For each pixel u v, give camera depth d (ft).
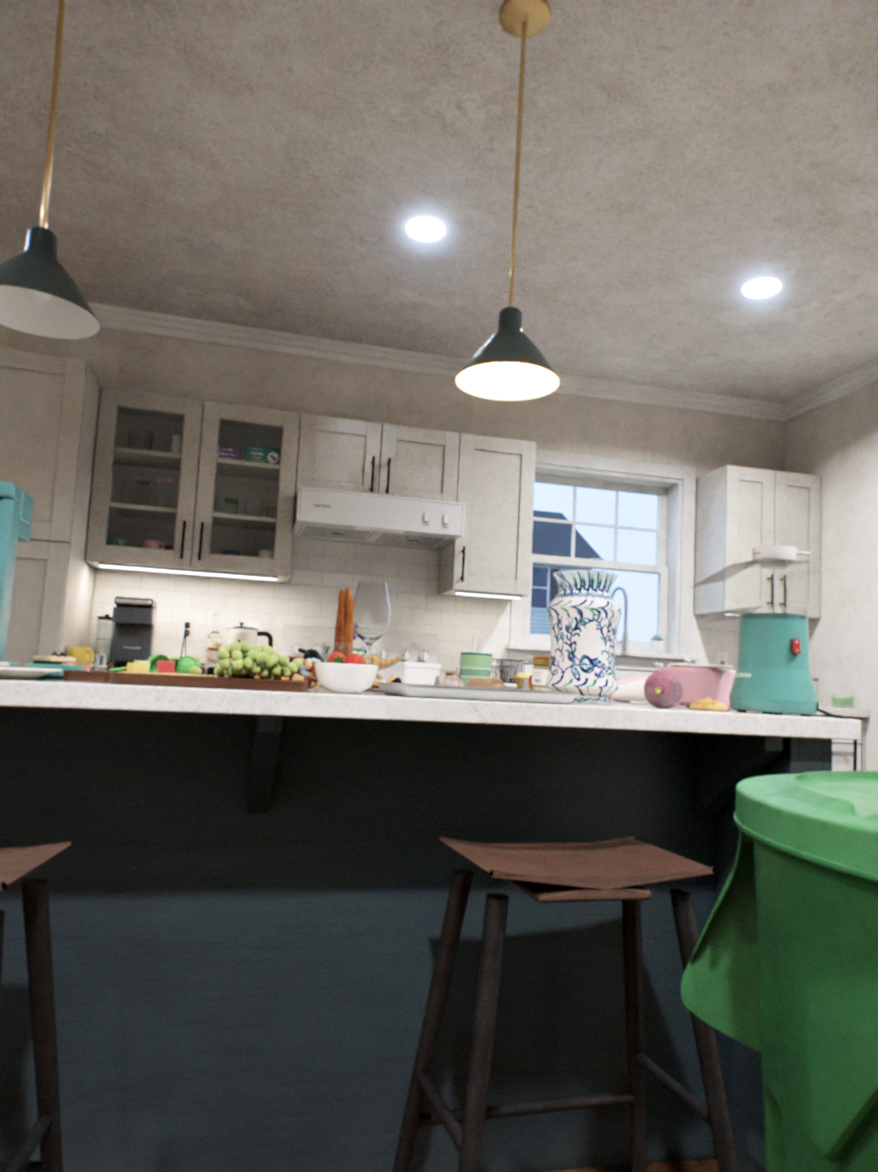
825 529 14.300
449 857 5.443
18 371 10.588
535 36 7.033
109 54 7.529
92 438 11.498
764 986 2.574
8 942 4.804
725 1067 5.629
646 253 10.342
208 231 10.375
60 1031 4.827
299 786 5.257
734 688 5.484
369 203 9.562
